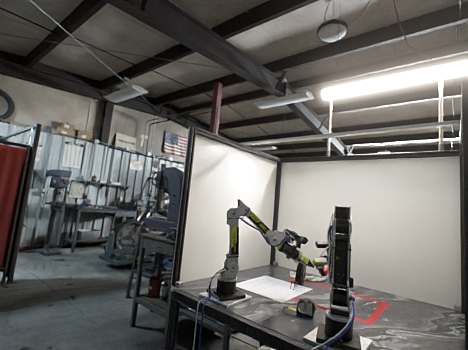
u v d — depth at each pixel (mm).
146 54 5058
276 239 1323
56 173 5313
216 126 5685
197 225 1535
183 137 8690
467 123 722
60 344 2178
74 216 6003
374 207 1732
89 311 2825
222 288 1246
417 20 3757
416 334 1061
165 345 2245
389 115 6835
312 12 3671
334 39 3024
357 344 878
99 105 6618
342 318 913
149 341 2346
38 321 2518
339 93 2313
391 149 9047
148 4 3127
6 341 2151
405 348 937
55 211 5410
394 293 1592
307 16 3759
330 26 2851
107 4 3666
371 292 1595
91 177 6297
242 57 4572
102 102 6677
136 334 2444
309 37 4278
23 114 5419
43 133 5572
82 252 5499
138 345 2268
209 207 1611
